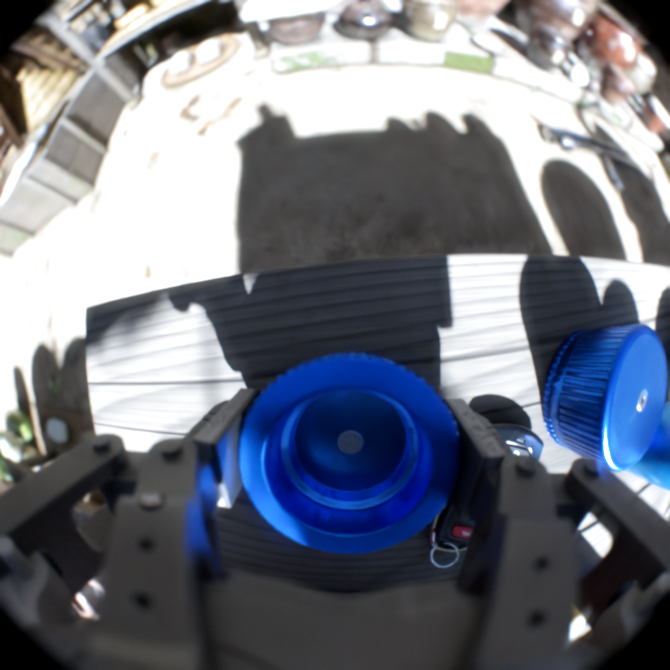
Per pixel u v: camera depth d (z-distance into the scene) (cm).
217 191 76.4
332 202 72.8
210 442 5.8
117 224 80.6
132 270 78.4
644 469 6.2
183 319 11.7
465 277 10.6
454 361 10.5
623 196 61.9
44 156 48.4
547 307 10.2
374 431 8.7
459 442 6.5
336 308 11.1
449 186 69.9
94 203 83.3
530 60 54.6
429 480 6.4
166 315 11.8
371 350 10.9
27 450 73.0
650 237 59.5
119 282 78.9
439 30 51.4
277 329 11.2
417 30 54.6
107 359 12.1
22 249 91.9
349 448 8.8
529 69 56.8
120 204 81.1
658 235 58.5
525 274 10.4
